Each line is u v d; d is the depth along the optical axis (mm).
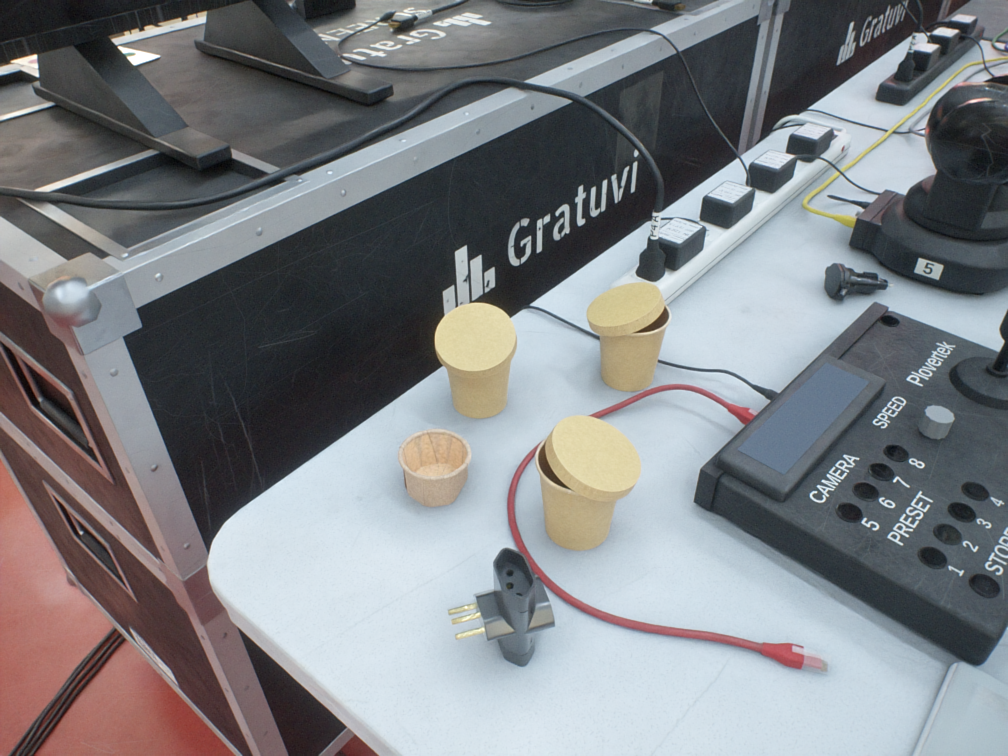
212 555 594
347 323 749
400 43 980
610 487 539
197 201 634
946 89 1388
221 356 646
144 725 1248
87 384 581
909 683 506
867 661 518
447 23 1049
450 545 599
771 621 543
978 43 1496
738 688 505
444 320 683
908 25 1833
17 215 623
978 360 685
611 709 495
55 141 743
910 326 746
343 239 701
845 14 1475
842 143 1128
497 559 495
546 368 770
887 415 647
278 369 702
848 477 592
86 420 648
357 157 700
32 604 1430
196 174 706
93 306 534
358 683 511
